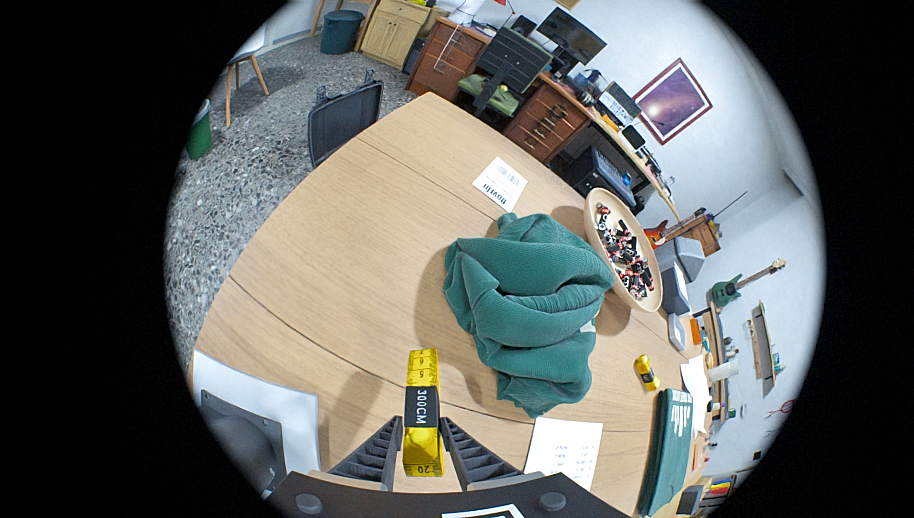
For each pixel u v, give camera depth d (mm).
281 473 77
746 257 1762
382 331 207
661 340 520
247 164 705
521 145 1921
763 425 710
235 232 607
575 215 497
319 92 594
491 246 233
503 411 233
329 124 796
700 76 1243
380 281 226
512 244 230
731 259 1977
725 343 1586
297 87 1025
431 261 268
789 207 1179
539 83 1433
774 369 896
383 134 306
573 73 1820
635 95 1761
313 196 214
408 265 251
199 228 459
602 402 316
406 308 230
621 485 256
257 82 795
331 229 215
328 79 1219
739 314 1629
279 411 110
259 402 101
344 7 1243
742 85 982
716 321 1545
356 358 182
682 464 331
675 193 2482
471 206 339
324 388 152
